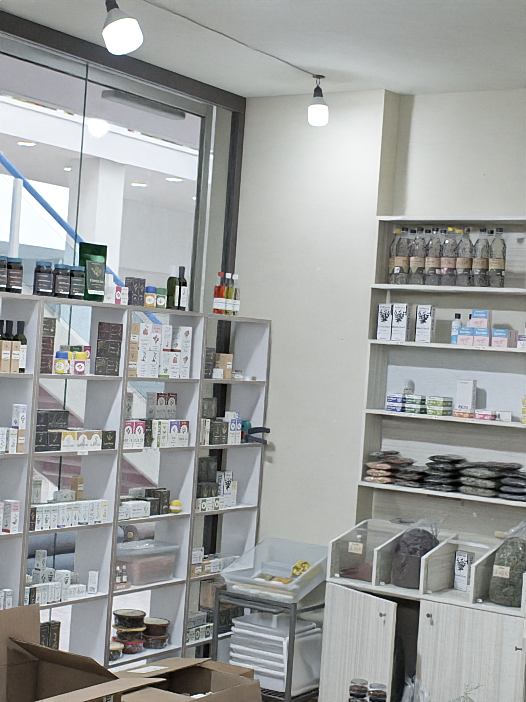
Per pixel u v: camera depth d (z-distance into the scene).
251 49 5.839
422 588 5.967
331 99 6.669
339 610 6.158
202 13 5.266
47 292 5.380
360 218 6.546
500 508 6.228
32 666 5.350
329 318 6.626
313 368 6.669
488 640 5.776
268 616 6.628
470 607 5.852
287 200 6.797
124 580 5.950
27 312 5.355
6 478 5.387
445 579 6.165
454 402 6.394
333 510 6.571
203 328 6.289
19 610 5.283
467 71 5.987
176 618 6.312
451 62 5.829
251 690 5.590
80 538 5.905
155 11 5.285
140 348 5.922
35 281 5.377
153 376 6.013
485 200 6.351
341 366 6.576
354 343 6.538
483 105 6.376
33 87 7.085
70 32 5.749
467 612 5.838
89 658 4.976
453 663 5.867
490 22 5.105
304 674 6.319
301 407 6.700
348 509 6.522
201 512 6.363
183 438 6.223
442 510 6.398
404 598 6.507
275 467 6.776
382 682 5.869
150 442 6.033
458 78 6.146
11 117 13.150
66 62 6.095
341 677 6.117
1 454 5.196
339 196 6.620
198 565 6.383
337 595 6.177
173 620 6.322
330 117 6.668
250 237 6.920
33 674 5.358
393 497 6.553
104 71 6.322
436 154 6.509
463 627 5.846
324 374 6.630
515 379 6.220
